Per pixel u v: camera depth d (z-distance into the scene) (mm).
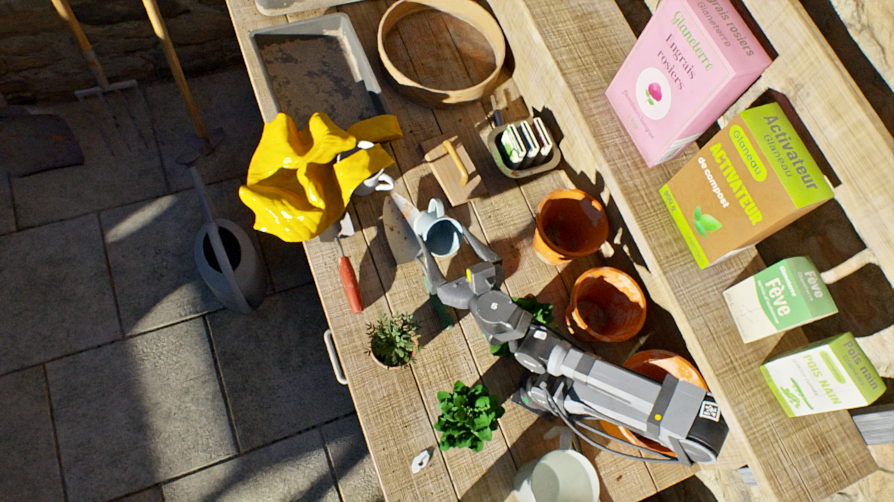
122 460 1759
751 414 721
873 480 817
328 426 1893
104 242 1995
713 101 690
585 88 866
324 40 1367
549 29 896
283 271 2054
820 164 662
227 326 1955
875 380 625
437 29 1439
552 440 1120
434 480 1059
